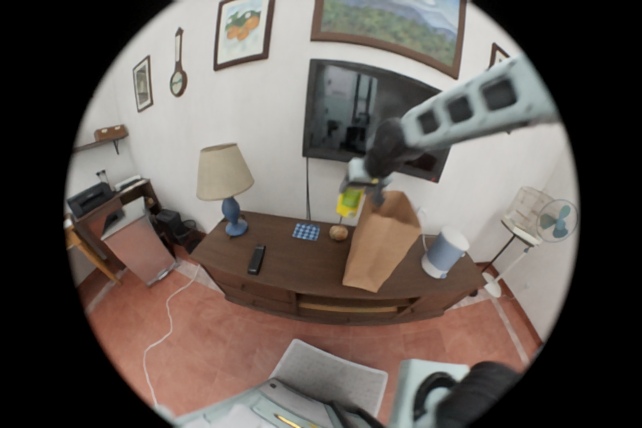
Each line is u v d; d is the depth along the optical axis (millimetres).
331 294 503
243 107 610
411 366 156
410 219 408
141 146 696
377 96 451
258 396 112
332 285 538
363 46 394
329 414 212
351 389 374
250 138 718
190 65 402
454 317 746
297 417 93
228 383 371
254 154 774
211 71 456
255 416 61
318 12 284
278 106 613
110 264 543
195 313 653
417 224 351
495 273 1031
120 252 410
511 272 798
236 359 505
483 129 75
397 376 476
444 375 120
